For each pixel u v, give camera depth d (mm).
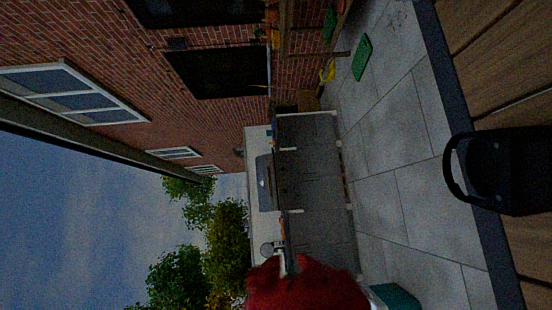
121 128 4619
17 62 2462
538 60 191
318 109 3757
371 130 2015
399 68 1510
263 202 2746
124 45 2419
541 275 203
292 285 107
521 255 219
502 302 242
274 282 117
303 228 2584
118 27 2179
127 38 2329
